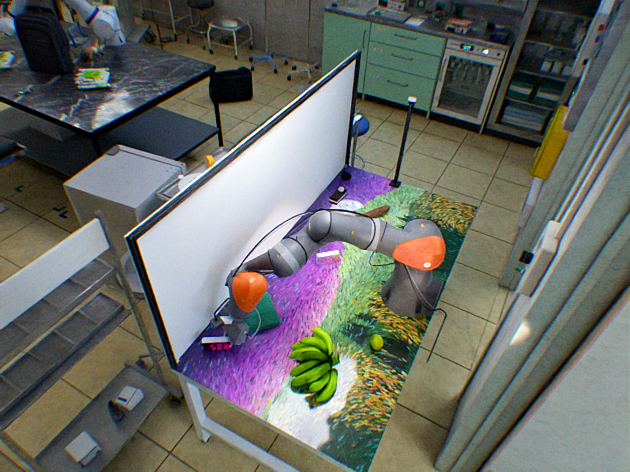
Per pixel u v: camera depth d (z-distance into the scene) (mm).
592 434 1468
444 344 2782
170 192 2244
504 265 3297
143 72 3609
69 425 2197
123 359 2629
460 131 4690
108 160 2599
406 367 1853
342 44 4791
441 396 2531
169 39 6244
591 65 2348
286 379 1795
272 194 2087
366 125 3523
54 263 1464
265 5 5222
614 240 1086
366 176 2823
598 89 2152
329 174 2693
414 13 4605
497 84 4270
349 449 1606
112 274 1730
